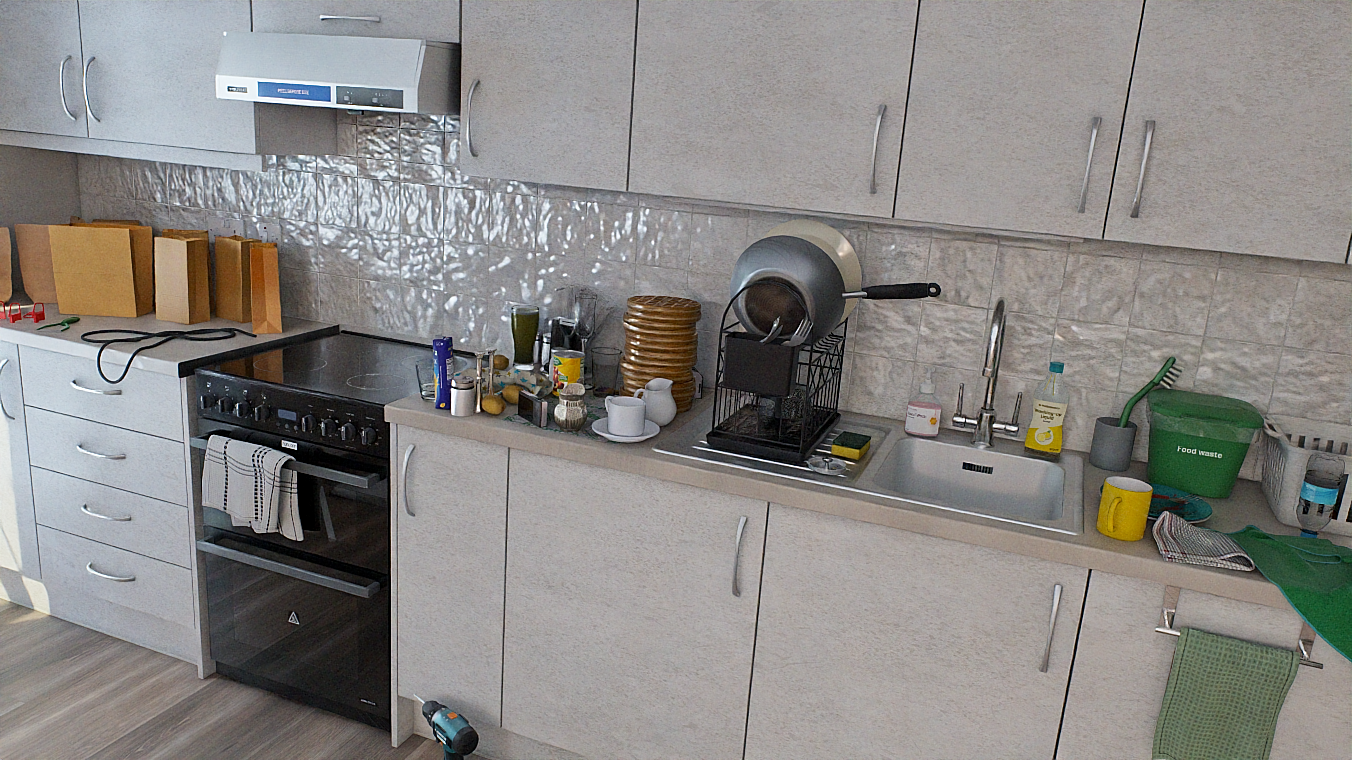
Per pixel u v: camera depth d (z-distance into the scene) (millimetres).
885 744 1984
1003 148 1914
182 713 2576
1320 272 2027
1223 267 2091
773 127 2074
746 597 2033
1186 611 1714
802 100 2040
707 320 2558
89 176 3282
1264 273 2066
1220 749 1687
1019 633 1833
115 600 2794
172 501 2620
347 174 2889
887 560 1901
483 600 2294
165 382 2537
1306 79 1708
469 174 2375
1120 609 1755
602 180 2247
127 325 2824
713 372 2582
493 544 2249
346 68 2289
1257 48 1726
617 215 2592
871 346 2410
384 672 2477
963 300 2306
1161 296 2147
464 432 2190
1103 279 2183
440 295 2854
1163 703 1701
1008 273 2255
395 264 2891
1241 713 1658
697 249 2527
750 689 2088
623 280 2625
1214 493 2021
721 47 2080
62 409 2709
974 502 2253
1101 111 1837
